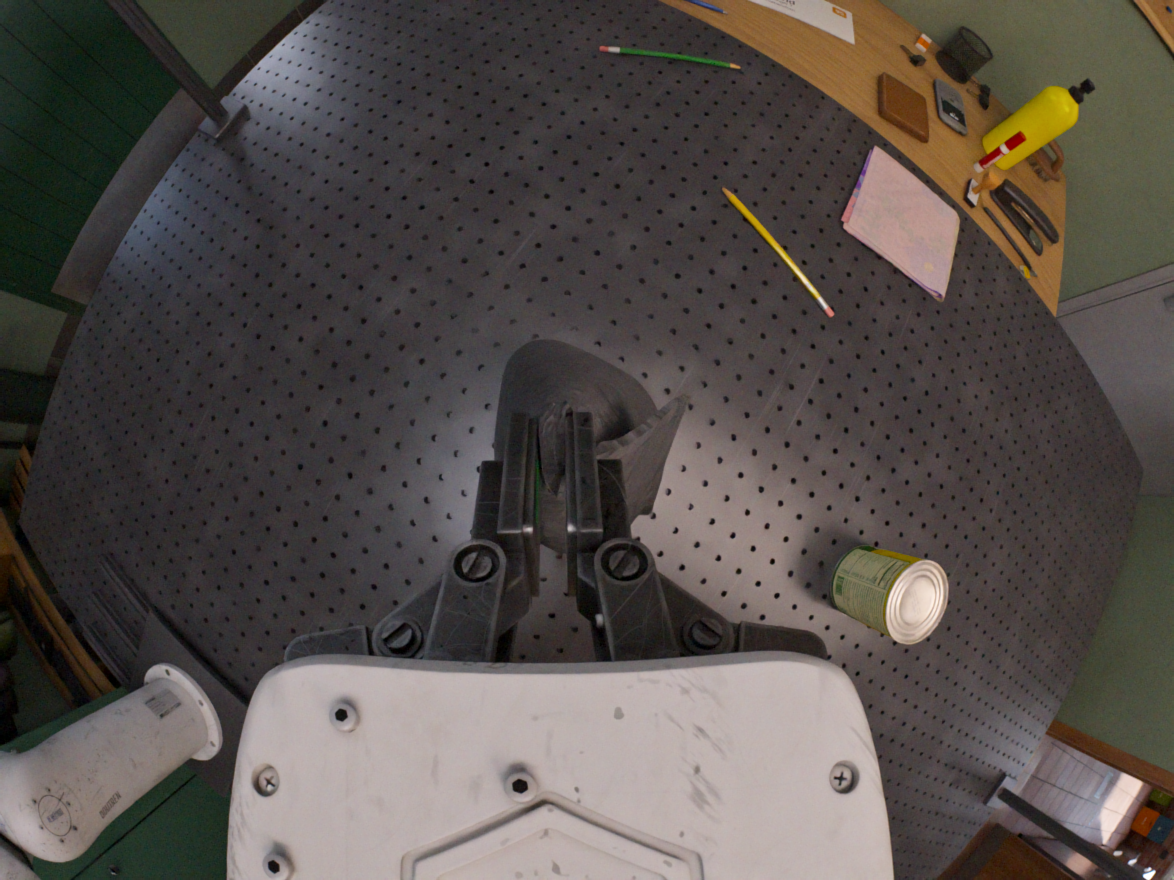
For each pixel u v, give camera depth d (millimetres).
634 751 56
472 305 446
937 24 534
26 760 126
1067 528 472
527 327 447
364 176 448
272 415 431
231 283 435
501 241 451
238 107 433
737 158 468
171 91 1070
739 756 56
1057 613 467
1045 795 1375
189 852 491
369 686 62
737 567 445
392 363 440
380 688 62
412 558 431
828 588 449
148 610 399
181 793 615
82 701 747
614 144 462
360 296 441
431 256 447
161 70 955
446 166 452
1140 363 719
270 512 426
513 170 455
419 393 440
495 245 450
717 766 55
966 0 435
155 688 340
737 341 456
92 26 536
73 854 110
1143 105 281
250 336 433
